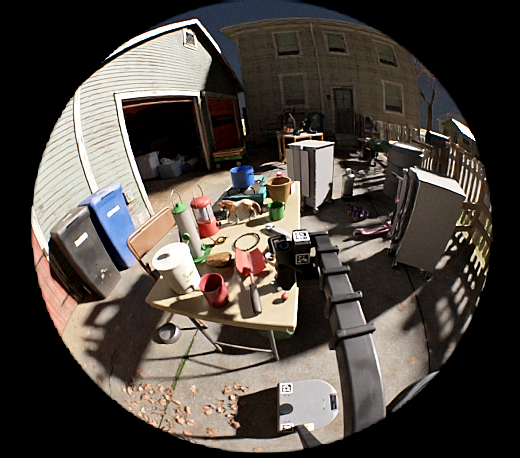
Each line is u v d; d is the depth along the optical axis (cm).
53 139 82.6
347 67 494.4
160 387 77.1
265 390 80.4
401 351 79.6
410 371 63.1
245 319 54.0
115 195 156.3
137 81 192.0
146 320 126.6
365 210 229.5
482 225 97.7
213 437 47.8
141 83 202.9
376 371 14.4
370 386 12.9
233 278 69.4
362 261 157.2
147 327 120.7
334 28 376.7
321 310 124.2
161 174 495.5
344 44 450.3
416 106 488.6
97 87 120.5
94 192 154.0
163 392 74.6
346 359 17.1
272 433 52.7
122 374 78.3
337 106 616.8
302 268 38.0
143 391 70.9
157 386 77.5
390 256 154.8
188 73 317.8
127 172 224.5
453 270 114.9
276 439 47.9
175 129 735.0
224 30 432.6
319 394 63.6
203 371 92.5
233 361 99.0
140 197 257.0
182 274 59.1
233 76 545.6
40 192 81.8
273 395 77.0
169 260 57.9
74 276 135.8
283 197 106.6
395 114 551.1
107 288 146.3
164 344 108.7
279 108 666.2
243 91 642.7
